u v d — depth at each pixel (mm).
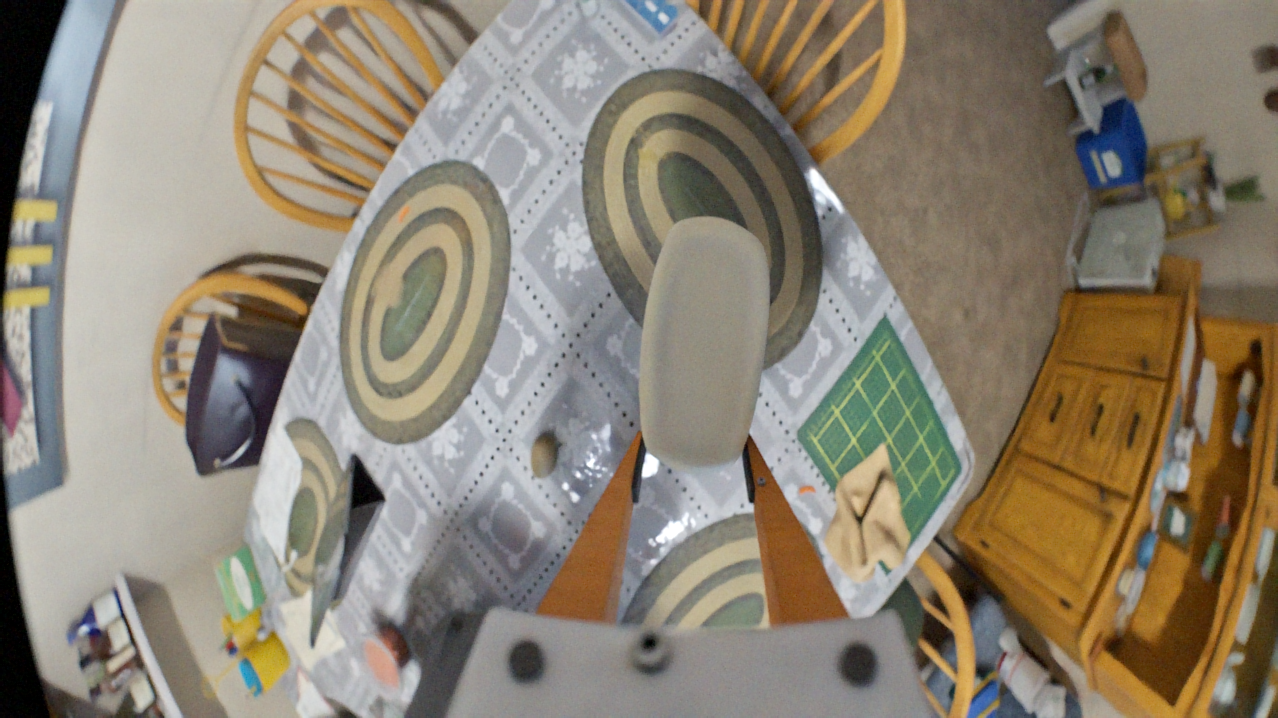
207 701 457
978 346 1393
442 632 565
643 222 557
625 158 547
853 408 595
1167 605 525
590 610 90
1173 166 798
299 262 850
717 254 126
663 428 133
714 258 126
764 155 555
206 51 243
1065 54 1151
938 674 1036
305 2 343
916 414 602
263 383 600
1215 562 324
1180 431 612
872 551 538
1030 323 1400
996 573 1217
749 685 52
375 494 571
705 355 130
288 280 833
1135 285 973
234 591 479
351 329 545
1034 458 1218
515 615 61
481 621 594
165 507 473
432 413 566
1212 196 546
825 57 592
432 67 693
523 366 570
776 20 1244
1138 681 445
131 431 296
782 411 594
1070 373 1179
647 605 609
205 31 217
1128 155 969
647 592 607
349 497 499
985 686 921
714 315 128
